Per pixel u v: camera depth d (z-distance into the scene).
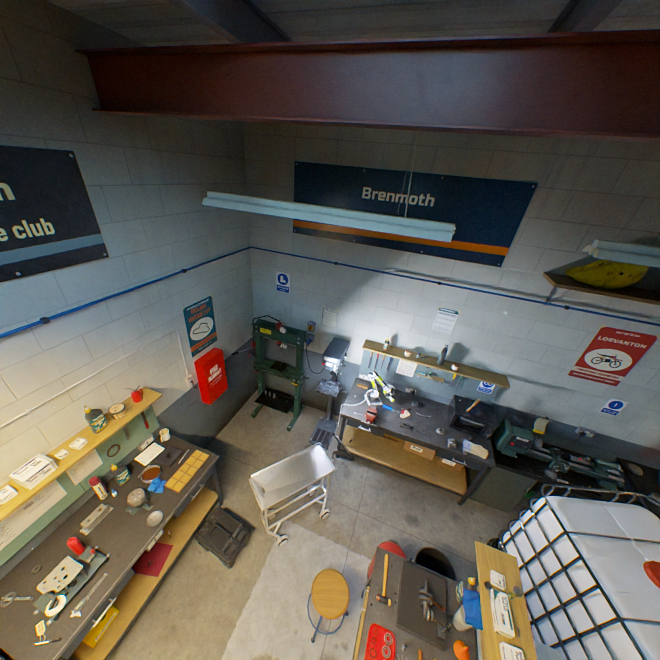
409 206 2.625
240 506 3.136
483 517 3.252
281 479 2.514
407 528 3.083
